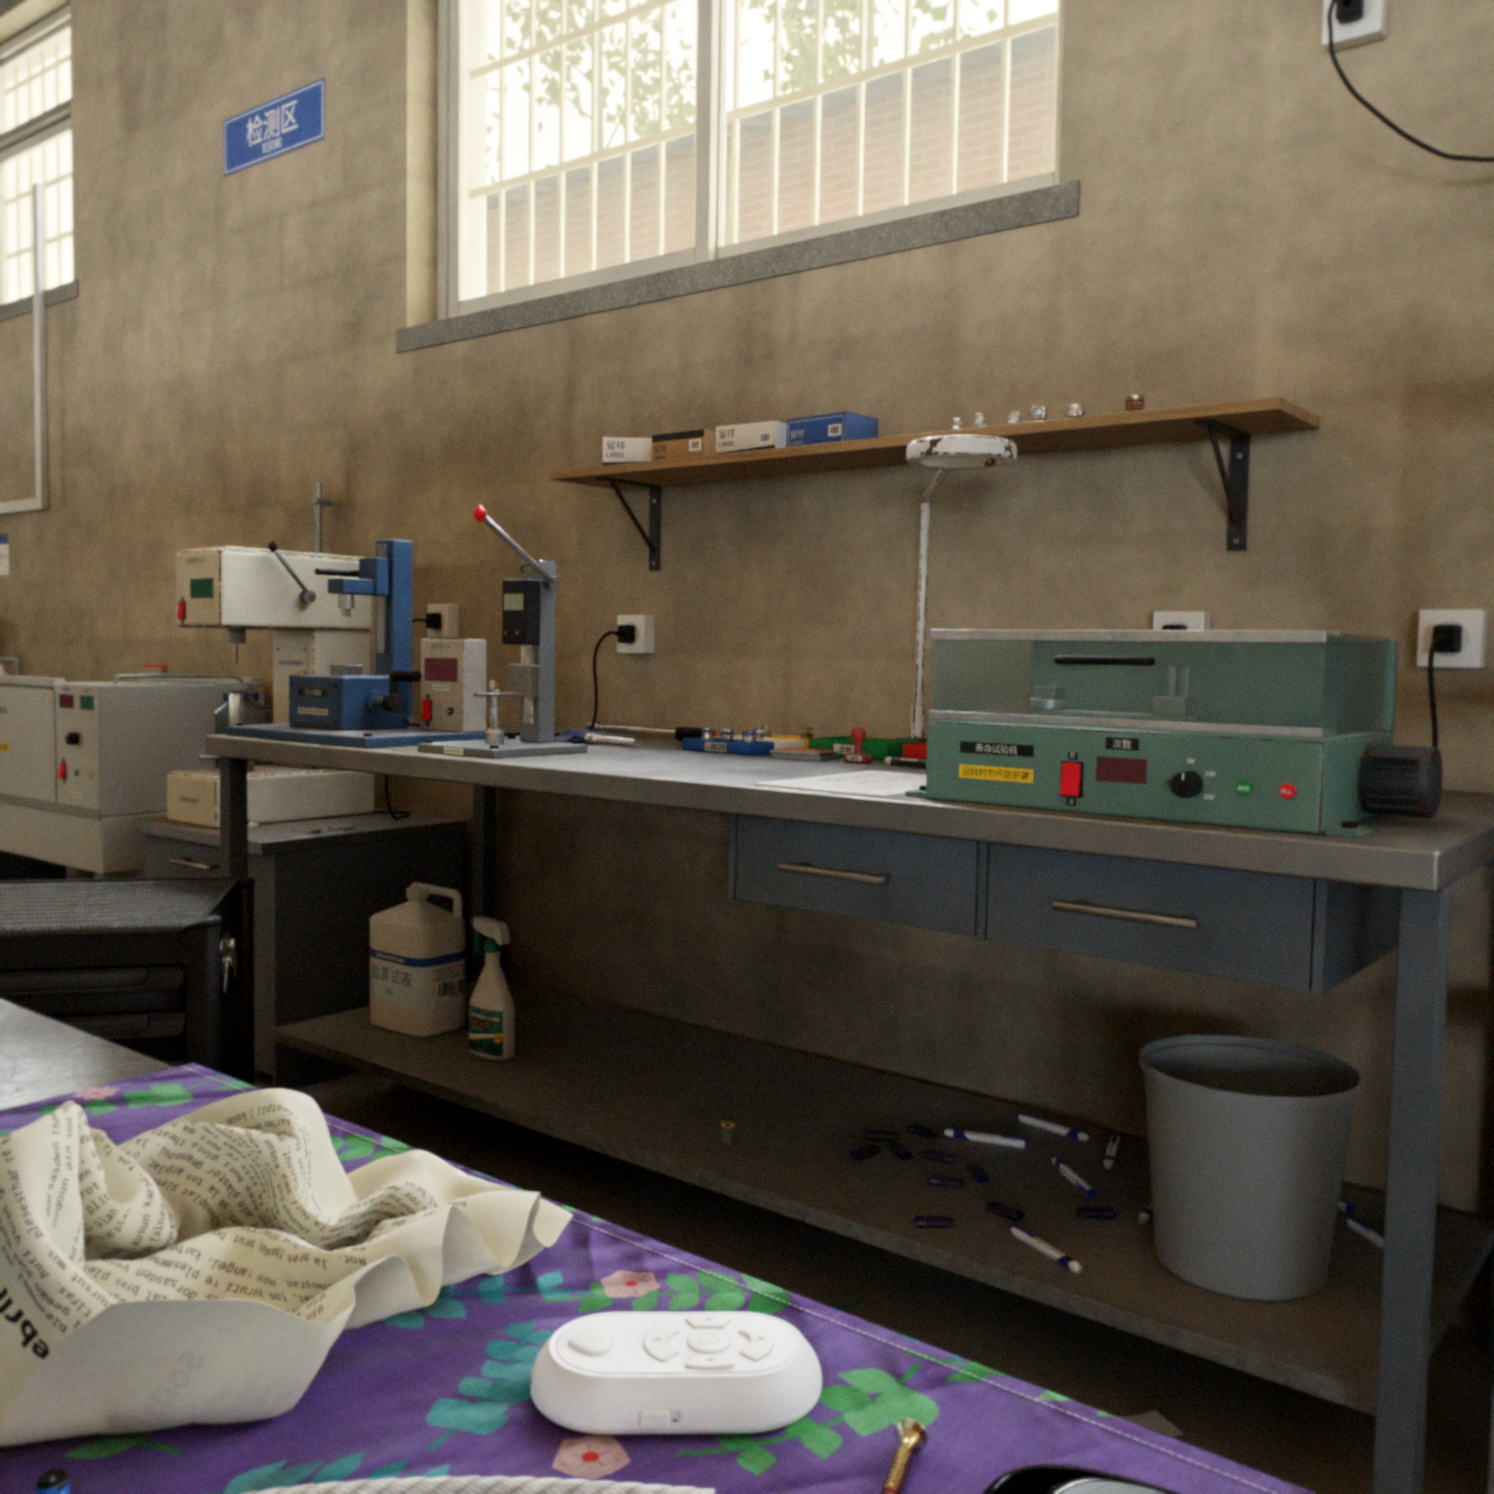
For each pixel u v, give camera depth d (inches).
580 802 122.64
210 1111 15.53
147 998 87.26
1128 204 88.65
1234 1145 65.17
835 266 103.22
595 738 102.11
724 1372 12.26
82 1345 11.27
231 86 153.80
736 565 110.32
